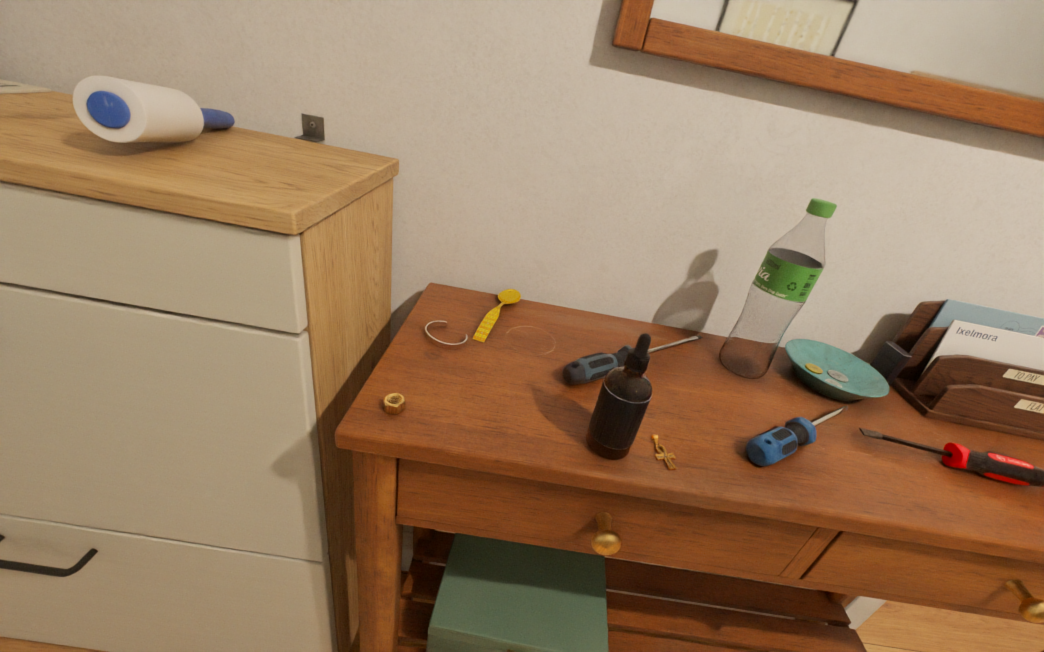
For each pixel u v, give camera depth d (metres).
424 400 0.446
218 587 0.652
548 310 0.667
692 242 0.649
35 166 0.346
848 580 0.489
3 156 0.345
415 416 0.425
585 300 0.705
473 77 0.556
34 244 0.386
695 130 0.574
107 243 0.382
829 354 0.665
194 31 0.546
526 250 0.667
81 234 0.379
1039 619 0.448
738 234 0.640
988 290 0.664
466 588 0.750
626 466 0.418
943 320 0.638
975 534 0.424
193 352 0.437
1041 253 0.632
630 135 0.581
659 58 0.536
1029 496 0.489
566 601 0.761
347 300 0.518
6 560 0.587
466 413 0.441
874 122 0.560
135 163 0.385
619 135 0.582
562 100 0.564
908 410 0.603
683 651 0.835
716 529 0.457
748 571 0.493
